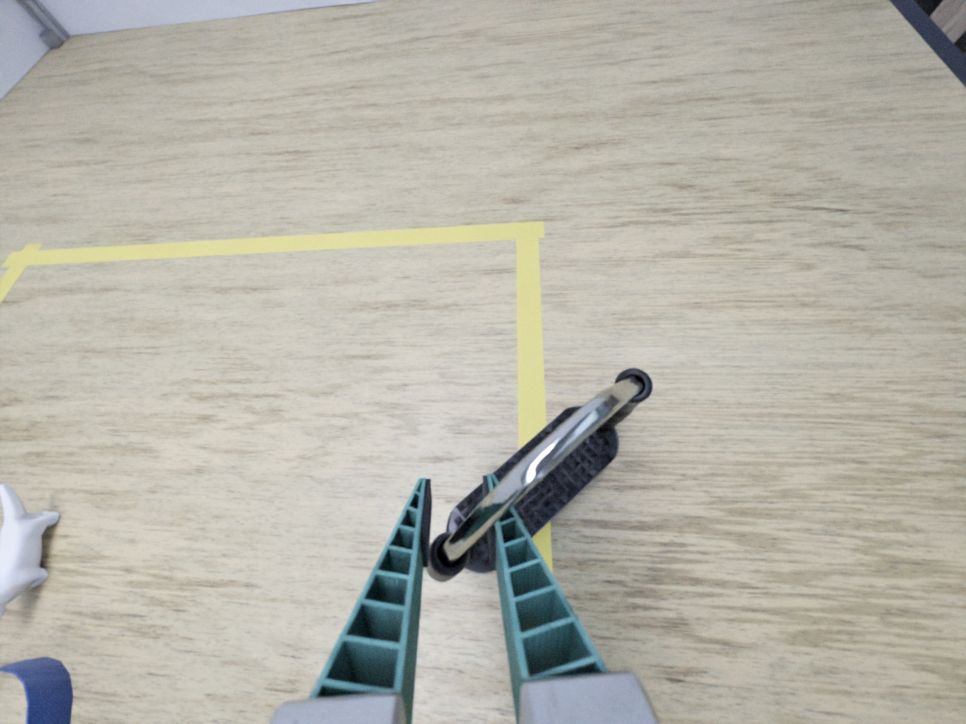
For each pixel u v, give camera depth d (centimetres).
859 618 19.9
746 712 18.8
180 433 28.7
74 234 40.2
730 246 30.9
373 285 33.0
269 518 25.3
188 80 51.9
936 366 25.1
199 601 23.6
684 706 19.2
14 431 30.3
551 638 8.9
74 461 28.6
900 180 32.1
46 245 39.9
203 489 26.6
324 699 7.2
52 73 57.1
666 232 32.2
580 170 36.5
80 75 55.9
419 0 55.1
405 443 26.6
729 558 21.7
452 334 30.0
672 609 20.9
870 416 24.2
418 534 12.0
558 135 39.1
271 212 38.5
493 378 28.0
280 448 27.4
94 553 25.5
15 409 31.2
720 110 38.2
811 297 28.2
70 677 21.4
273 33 55.3
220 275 35.4
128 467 28.0
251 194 40.1
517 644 8.4
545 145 38.6
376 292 32.7
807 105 37.2
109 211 41.3
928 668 18.8
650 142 37.2
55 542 26.1
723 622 20.4
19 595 24.8
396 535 12.1
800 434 24.2
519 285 31.4
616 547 22.5
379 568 10.7
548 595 9.9
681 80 40.9
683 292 29.5
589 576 22.0
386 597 10.8
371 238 35.4
